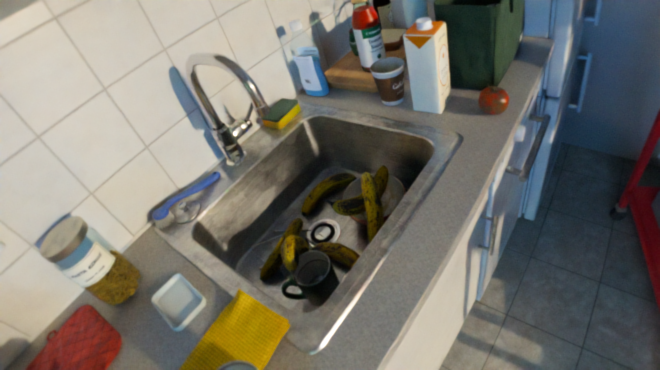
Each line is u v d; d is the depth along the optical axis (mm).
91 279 537
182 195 742
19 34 464
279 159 857
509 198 1049
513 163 931
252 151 845
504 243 1284
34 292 584
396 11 1172
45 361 536
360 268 532
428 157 735
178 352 506
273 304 526
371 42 871
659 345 989
